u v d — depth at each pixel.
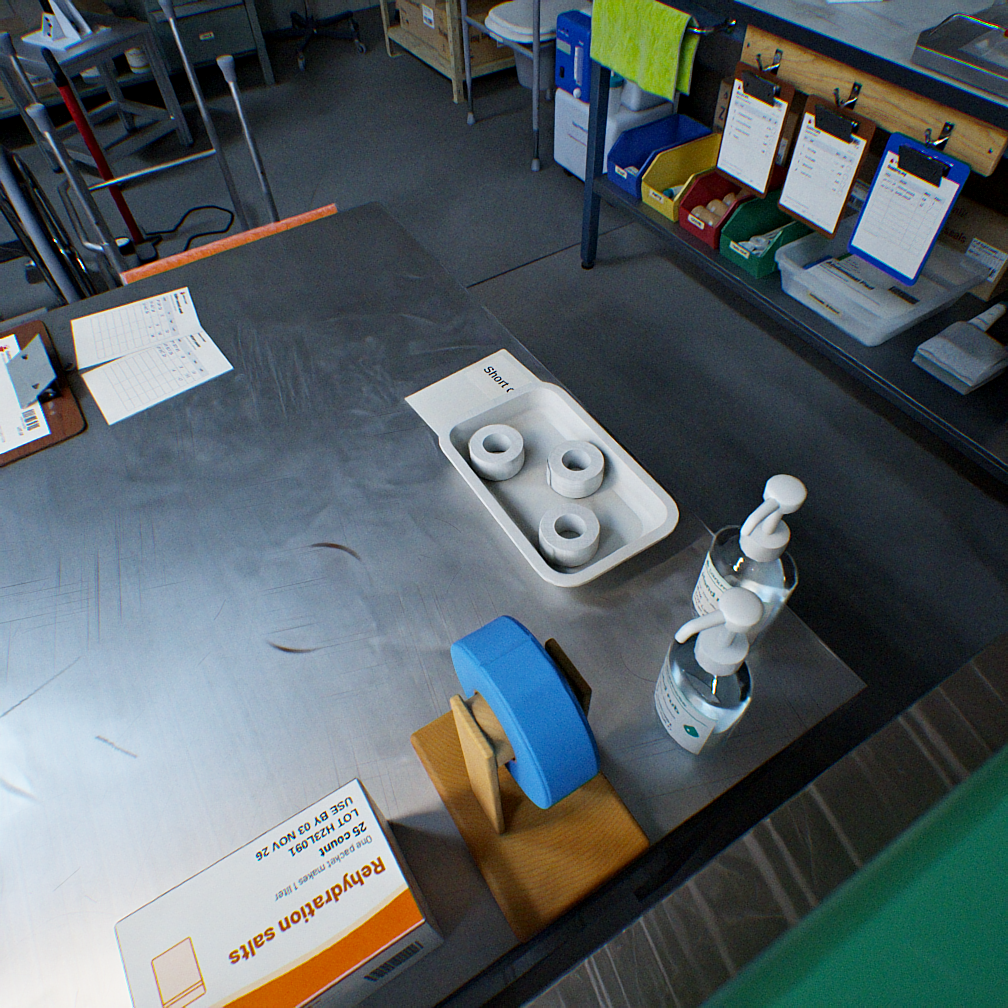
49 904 0.456
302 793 0.493
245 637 0.570
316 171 2.880
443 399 0.731
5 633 0.580
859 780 0.338
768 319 2.197
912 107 1.234
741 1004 0.081
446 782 0.473
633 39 1.604
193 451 0.700
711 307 2.243
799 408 1.955
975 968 0.080
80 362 0.788
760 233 1.903
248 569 0.611
